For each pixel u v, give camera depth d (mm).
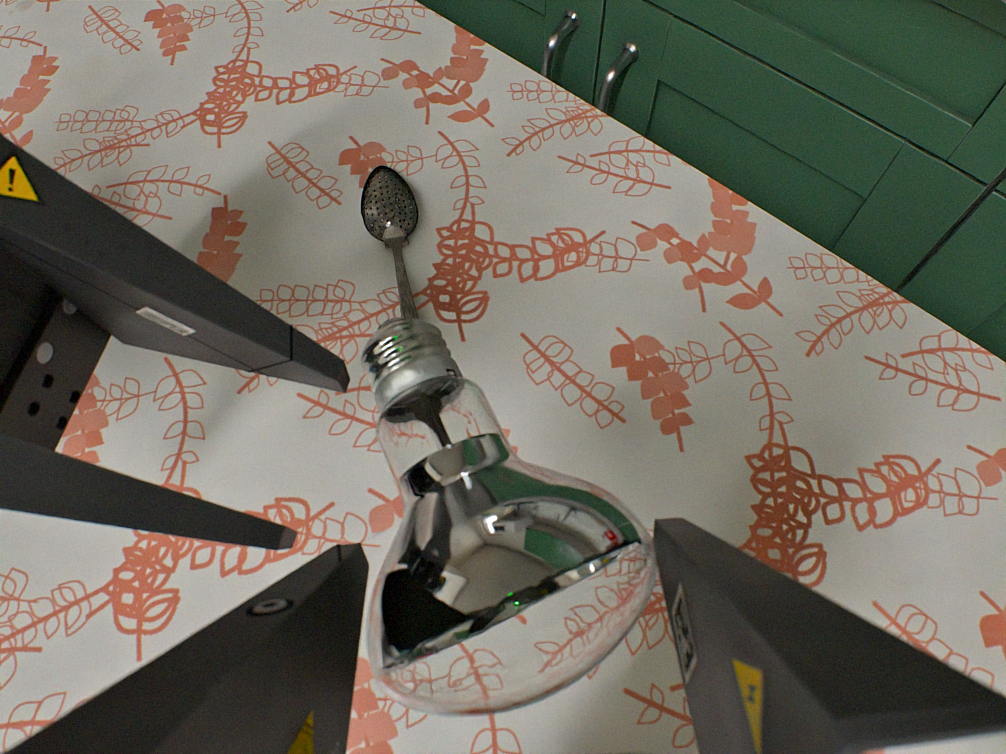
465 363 429
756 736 91
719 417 412
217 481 396
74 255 150
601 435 407
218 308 169
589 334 437
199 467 400
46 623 362
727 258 462
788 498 390
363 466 400
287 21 571
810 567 373
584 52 696
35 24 575
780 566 373
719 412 413
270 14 575
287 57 552
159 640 358
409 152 505
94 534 383
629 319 442
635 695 346
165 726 75
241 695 92
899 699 68
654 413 413
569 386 421
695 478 395
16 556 377
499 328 440
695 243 468
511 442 406
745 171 675
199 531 159
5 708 343
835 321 440
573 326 440
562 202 484
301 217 480
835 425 409
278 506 390
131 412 416
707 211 480
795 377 423
